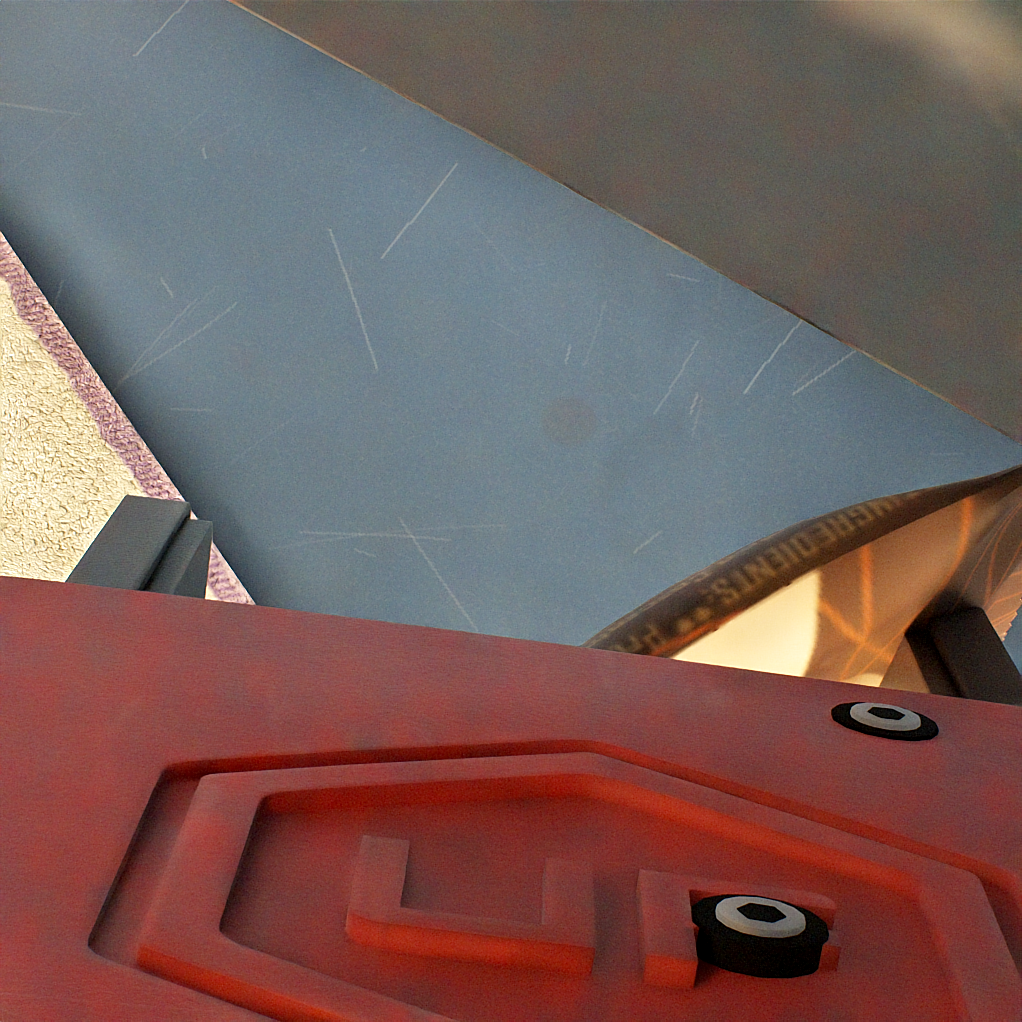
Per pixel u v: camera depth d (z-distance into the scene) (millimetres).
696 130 69
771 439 467
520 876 113
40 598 142
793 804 124
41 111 485
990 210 64
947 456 467
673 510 461
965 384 72
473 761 124
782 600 201
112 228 477
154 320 470
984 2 60
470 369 469
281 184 481
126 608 142
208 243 476
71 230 476
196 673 132
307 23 76
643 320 474
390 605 453
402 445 463
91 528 453
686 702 138
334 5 74
